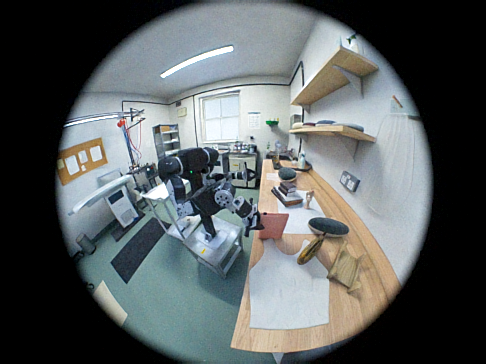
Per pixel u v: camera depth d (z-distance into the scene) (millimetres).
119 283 389
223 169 2345
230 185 309
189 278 787
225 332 343
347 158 480
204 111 2401
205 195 306
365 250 236
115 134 1058
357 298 99
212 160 639
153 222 1442
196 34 406
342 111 445
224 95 2075
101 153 842
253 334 101
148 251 944
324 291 173
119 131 1129
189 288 686
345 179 475
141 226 1309
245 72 1501
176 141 2599
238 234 899
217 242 796
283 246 364
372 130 248
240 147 2443
